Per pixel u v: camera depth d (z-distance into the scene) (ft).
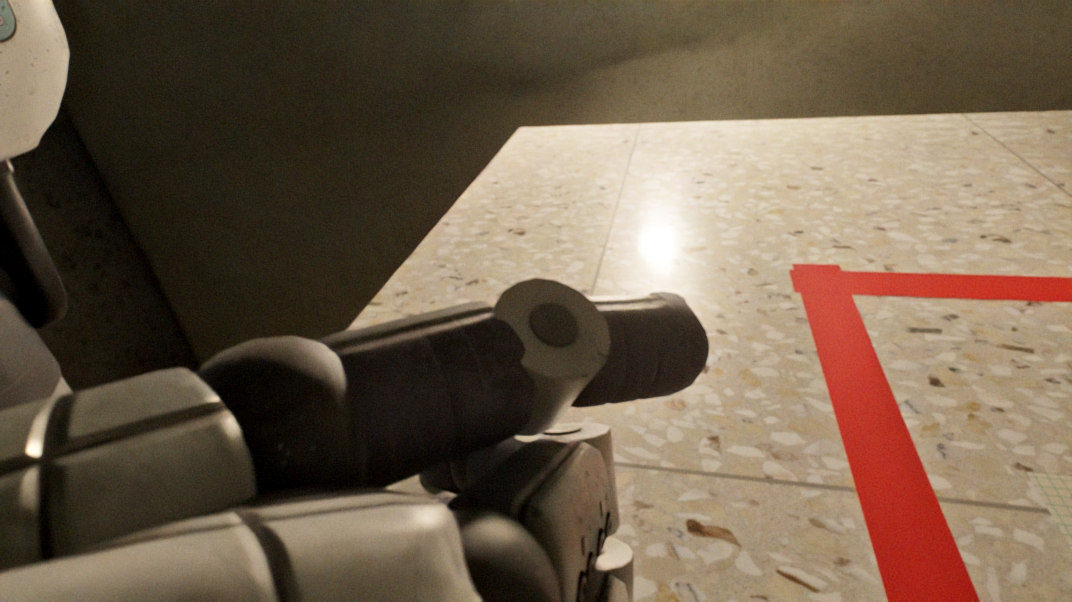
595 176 2.057
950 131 2.100
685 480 0.905
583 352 0.249
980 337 1.125
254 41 3.527
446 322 0.236
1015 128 2.063
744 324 1.233
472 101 3.403
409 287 1.507
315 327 4.762
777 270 1.405
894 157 1.941
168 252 4.699
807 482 0.880
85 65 3.914
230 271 4.646
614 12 2.967
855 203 1.675
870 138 2.117
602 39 3.050
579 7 2.994
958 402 0.988
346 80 3.521
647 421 1.020
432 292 1.474
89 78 3.964
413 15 3.217
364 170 3.835
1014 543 0.768
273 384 0.190
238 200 4.230
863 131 2.188
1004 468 0.868
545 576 0.167
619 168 2.102
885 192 1.718
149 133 4.095
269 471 0.178
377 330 0.227
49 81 0.861
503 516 0.181
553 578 0.173
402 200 3.891
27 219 0.920
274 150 3.920
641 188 1.923
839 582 0.746
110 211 4.491
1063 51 2.615
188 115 3.934
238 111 3.822
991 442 0.911
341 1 3.270
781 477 0.892
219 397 0.182
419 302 1.438
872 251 1.438
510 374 0.231
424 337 0.227
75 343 4.284
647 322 0.277
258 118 3.814
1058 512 0.797
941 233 1.481
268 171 4.026
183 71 3.758
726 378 1.095
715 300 1.321
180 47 3.670
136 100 3.969
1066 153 1.834
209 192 4.255
